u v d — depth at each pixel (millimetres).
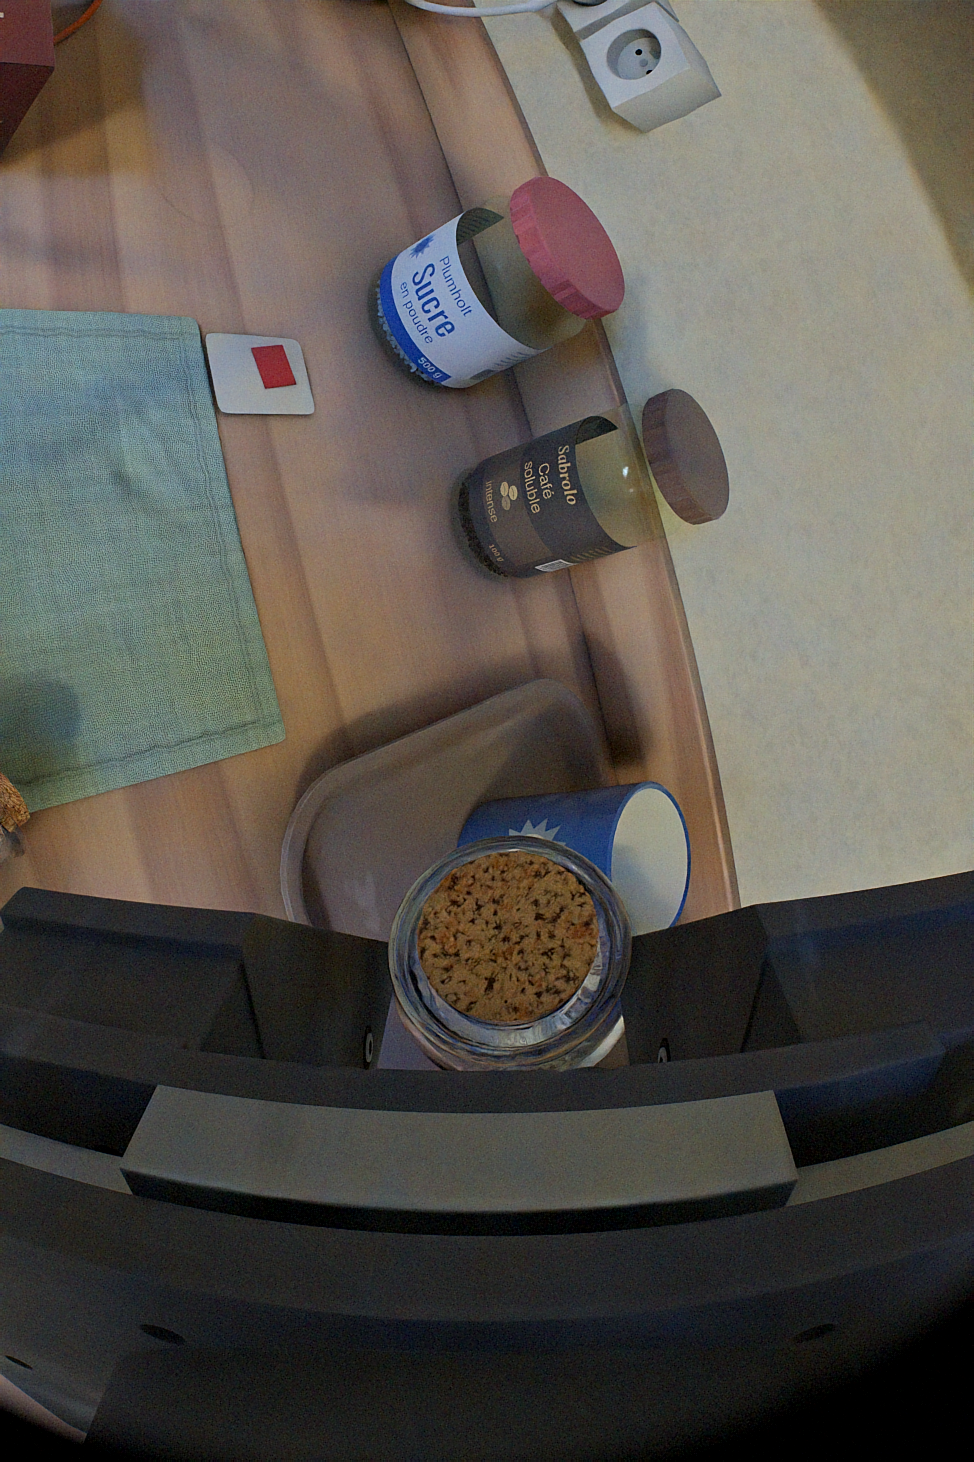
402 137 520
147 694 313
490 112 514
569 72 481
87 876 278
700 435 394
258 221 407
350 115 485
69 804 281
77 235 326
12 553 282
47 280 313
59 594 294
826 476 419
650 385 489
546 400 526
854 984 53
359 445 425
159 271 356
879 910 59
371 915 362
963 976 50
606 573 513
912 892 61
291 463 391
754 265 426
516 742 458
